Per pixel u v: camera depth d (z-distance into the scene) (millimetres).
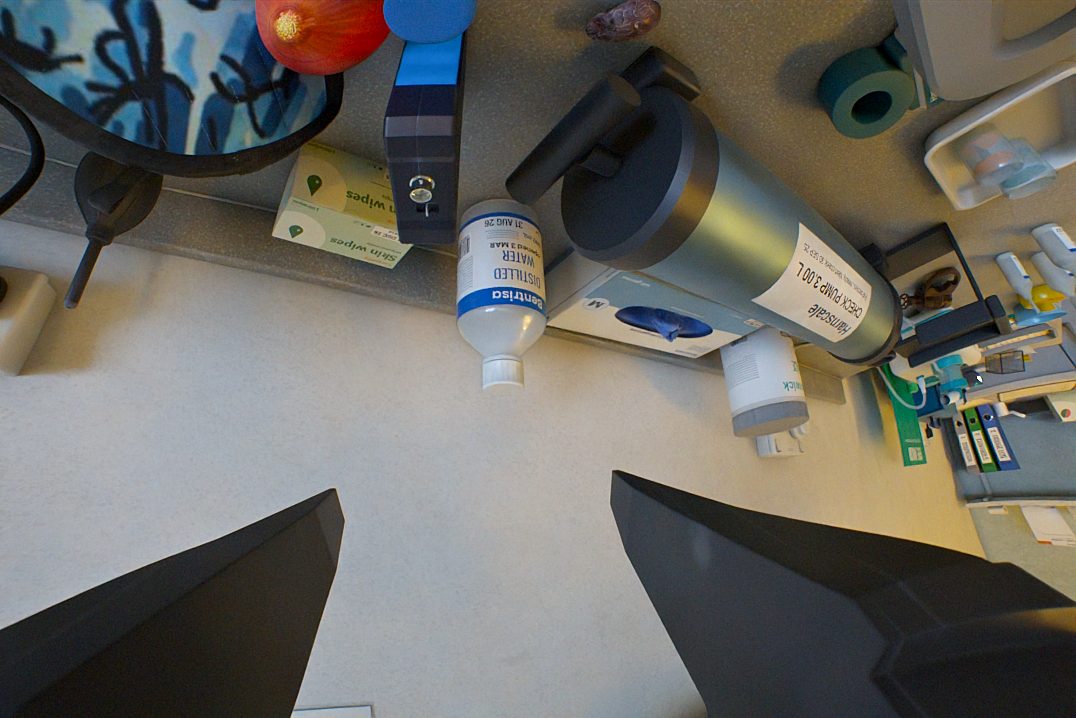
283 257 389
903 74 234
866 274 391
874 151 339
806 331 399
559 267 502
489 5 238
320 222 333
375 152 350
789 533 62
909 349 484
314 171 321
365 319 436
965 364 652
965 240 460
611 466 539
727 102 312
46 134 267
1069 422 1613
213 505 304
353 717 294
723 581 66
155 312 320
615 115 234
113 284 302
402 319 458
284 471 349
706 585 71
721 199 260
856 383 1127
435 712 333
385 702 315
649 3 225
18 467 235
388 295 443
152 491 278
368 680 317
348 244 362
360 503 375
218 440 324
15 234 272
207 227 352
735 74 285
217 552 62
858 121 281
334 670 306
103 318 290
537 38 264
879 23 229
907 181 370
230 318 361
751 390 573
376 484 389
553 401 525
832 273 343
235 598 58
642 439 581
